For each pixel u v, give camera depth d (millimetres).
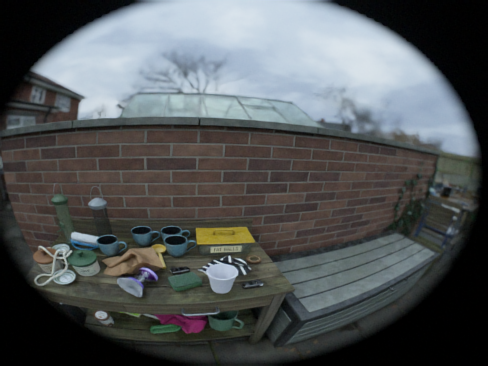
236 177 1009
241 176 1014
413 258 917
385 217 1431
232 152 968
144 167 895
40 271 459
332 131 1033
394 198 1392
